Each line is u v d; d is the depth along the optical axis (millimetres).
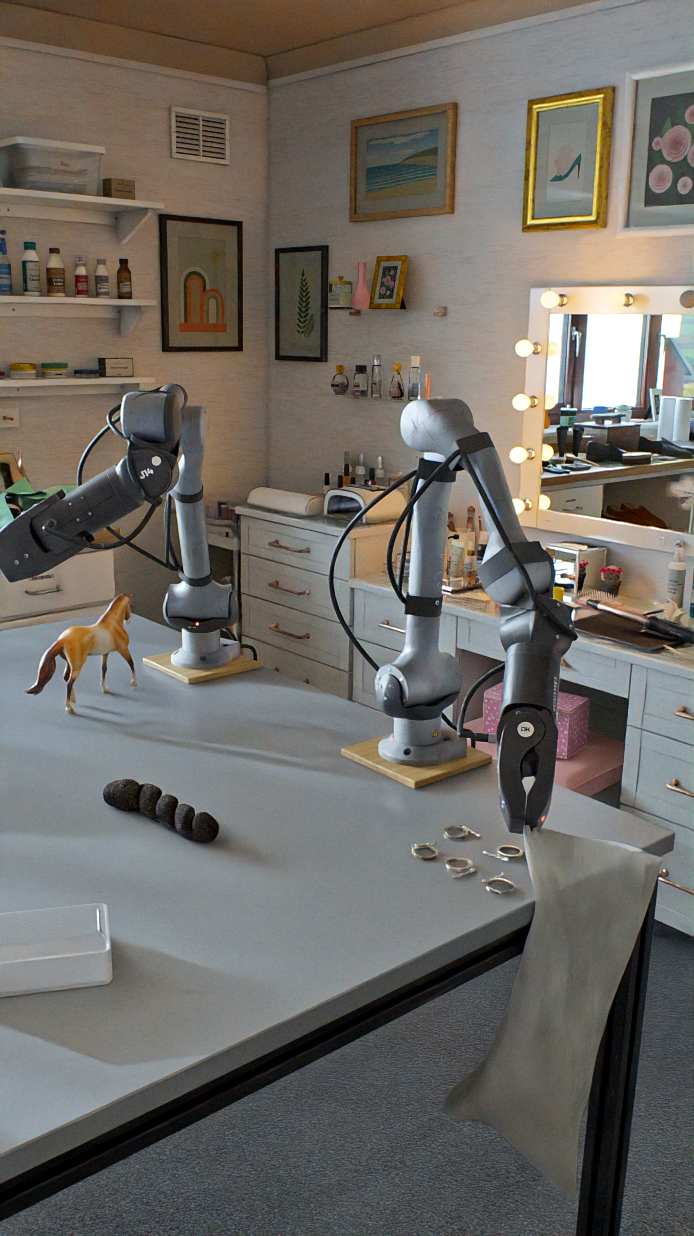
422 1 3101
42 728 1618
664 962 2648
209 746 1562
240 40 3563
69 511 1445
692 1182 1951
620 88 2864
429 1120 2102
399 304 3467
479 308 3346
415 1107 2137
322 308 3846
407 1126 2085
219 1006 963
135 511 3905
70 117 3442
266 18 3302
